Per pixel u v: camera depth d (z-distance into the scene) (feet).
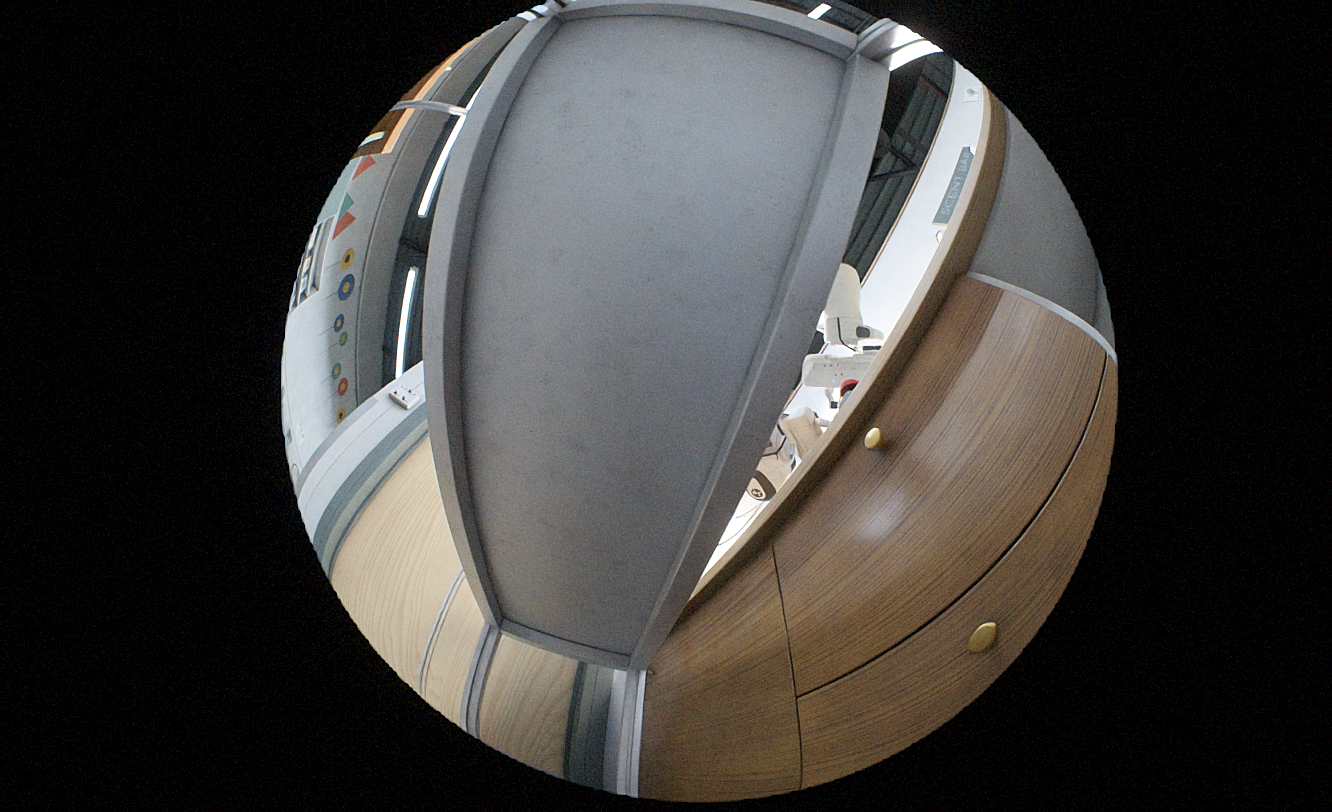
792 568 1.666
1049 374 0.712
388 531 2.348
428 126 6.983
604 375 1.189
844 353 5.983
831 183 0.814
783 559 1.781
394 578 1.982
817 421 2.485
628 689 1.836
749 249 1.017
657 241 1.010
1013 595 0.518
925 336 1.475
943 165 4.405
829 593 1.320
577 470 1.359
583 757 1.289
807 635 1.271
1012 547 0.634
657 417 1.253
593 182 0.927
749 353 1.154
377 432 2.950
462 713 0.921
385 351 11.942
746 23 0.622
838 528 1.509
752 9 0.532
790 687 1.120
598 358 1.164
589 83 0.769
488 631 1.845
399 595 1.872
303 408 5.727
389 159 5.919
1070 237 1.041
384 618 1.471
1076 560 0.274
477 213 0.943
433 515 2.938
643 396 1.220
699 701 1.589
